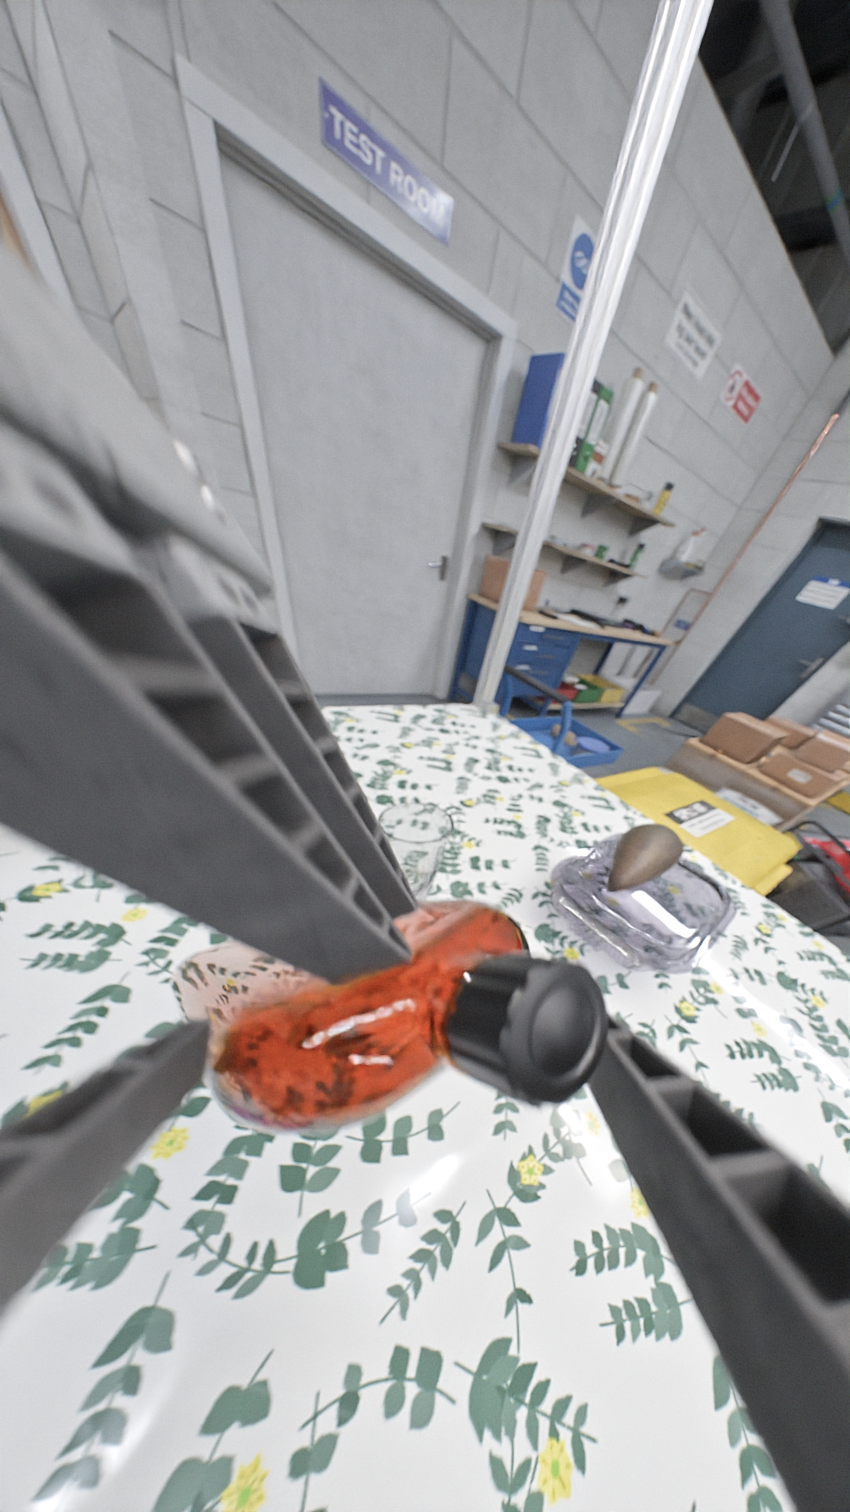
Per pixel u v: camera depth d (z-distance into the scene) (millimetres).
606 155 1265
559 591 2614
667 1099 65
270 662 84
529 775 630
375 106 1011
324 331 1294
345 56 943
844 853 1460
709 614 3277
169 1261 170
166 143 918
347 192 1078
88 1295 159
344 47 934
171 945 278
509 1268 193
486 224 1251
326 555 1807
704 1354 186
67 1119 55
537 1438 158
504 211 1249
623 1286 198
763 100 2238
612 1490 153
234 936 61
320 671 2253
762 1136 56
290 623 1891
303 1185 199
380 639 2287
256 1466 140
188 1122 207
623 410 1784
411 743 618
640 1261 207
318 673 2256
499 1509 144
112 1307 158
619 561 2677
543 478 513
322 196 1064
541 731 1232
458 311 1396
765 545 2835
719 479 2558
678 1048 310
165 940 280
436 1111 237
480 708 815
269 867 53
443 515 1929
